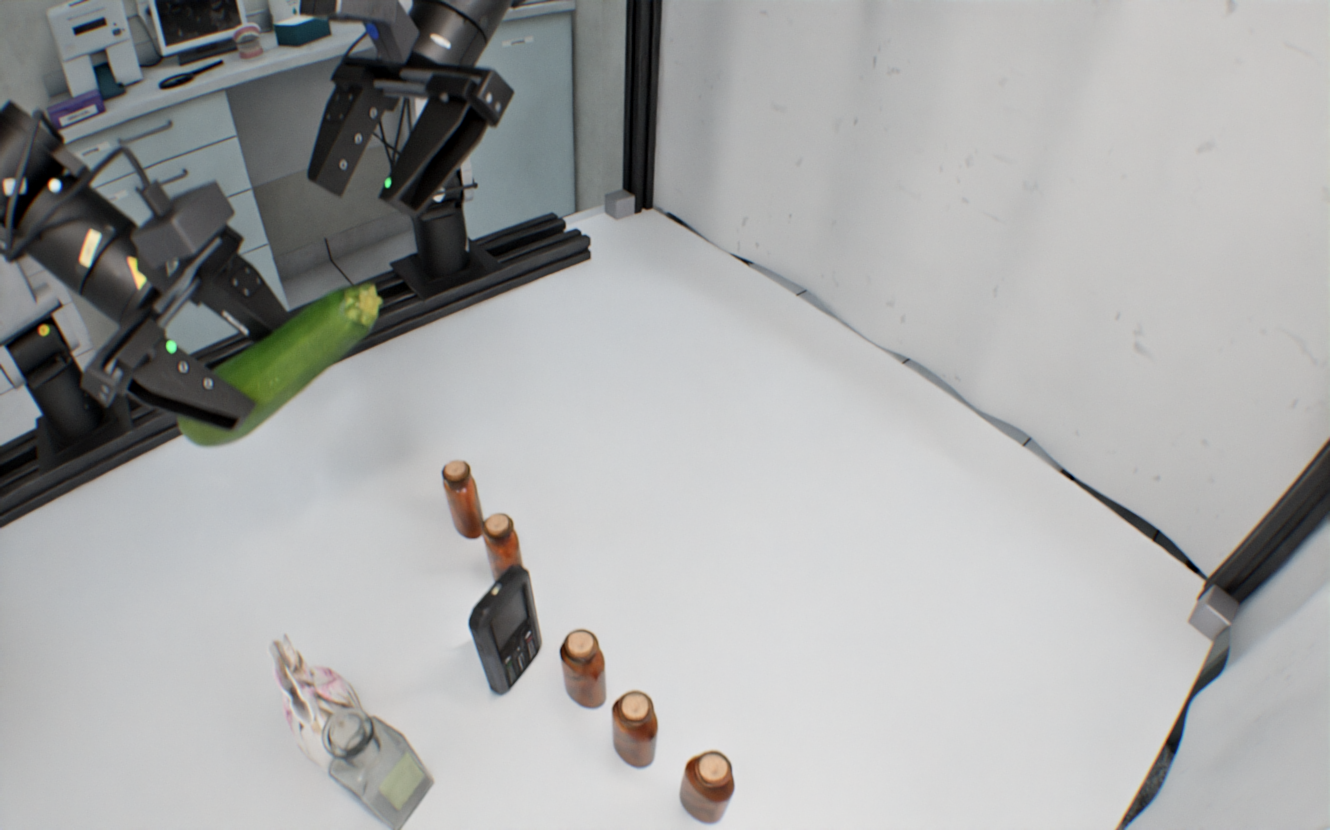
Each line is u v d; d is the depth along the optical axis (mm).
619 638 614
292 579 631
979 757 541
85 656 543
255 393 401
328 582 633
